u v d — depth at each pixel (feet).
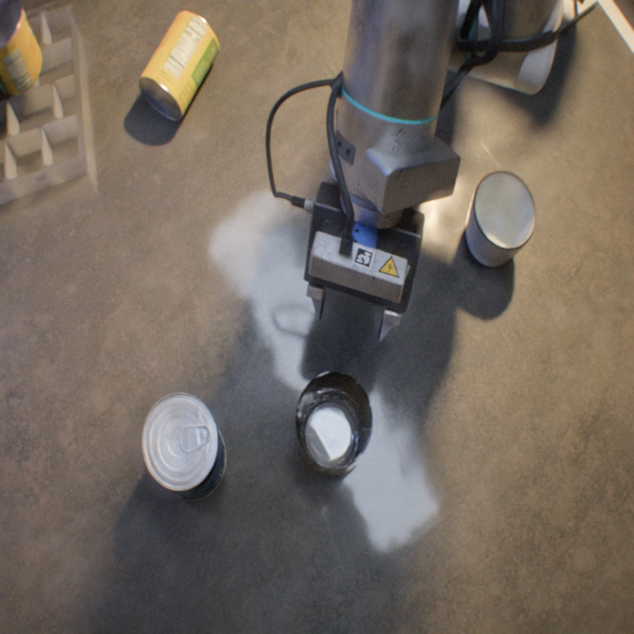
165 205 3.155
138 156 3.204
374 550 2.860
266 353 3.025
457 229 3.182
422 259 3.143
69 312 3.030
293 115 3.275
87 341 3.005
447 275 3.131
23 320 3.013
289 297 3.082
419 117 2.076
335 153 2.019
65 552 2.801
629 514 2.920
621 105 3.380
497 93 3.351
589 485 2.945
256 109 3.276
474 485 2.932
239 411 2.966
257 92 3.296
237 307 3.064
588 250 3.189
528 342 3.078
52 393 2.948
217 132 3.243
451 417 2.993
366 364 3.030
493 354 3.060
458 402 3.008
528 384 3.036
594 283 3.154
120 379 2.975
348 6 3.426
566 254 3.179
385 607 2.809
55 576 2.775
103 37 3.345
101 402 2.949
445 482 2.932
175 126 3.243
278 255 3.122
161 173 3.189
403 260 2.173
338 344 3.045
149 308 3.048
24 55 2.924
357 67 2.049
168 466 2.549
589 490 2.940
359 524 2.882
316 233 2.195
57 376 2.965
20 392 2.941
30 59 2.984
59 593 2.760
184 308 3.054
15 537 2.801
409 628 2.793
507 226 3.156
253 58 3.338
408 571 2.845
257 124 3.259
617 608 2.825
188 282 3.080
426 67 1.995
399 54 1.963
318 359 3.027
